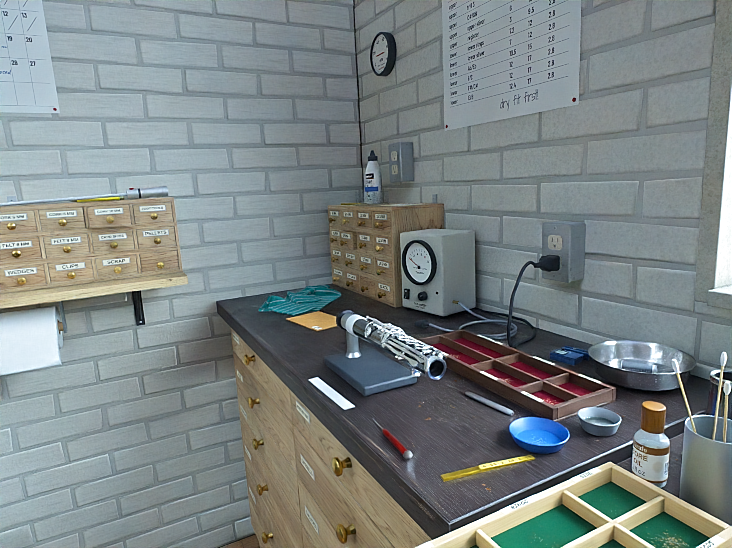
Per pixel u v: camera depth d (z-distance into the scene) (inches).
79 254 48.04
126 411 58.48
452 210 51.74
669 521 18.04
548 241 38.35
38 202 47.40
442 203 52.52
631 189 33.67
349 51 64.99
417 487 21.14
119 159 54.35
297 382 34.03
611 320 36.43
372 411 28.42
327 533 36.43
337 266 63.78
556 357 34.52
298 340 42.35
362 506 29.62
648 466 20.12
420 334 42.23
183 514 63.43
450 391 30.55
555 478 21.44
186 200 58.21
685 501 18.80
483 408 28.07
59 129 51.39
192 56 56.33
